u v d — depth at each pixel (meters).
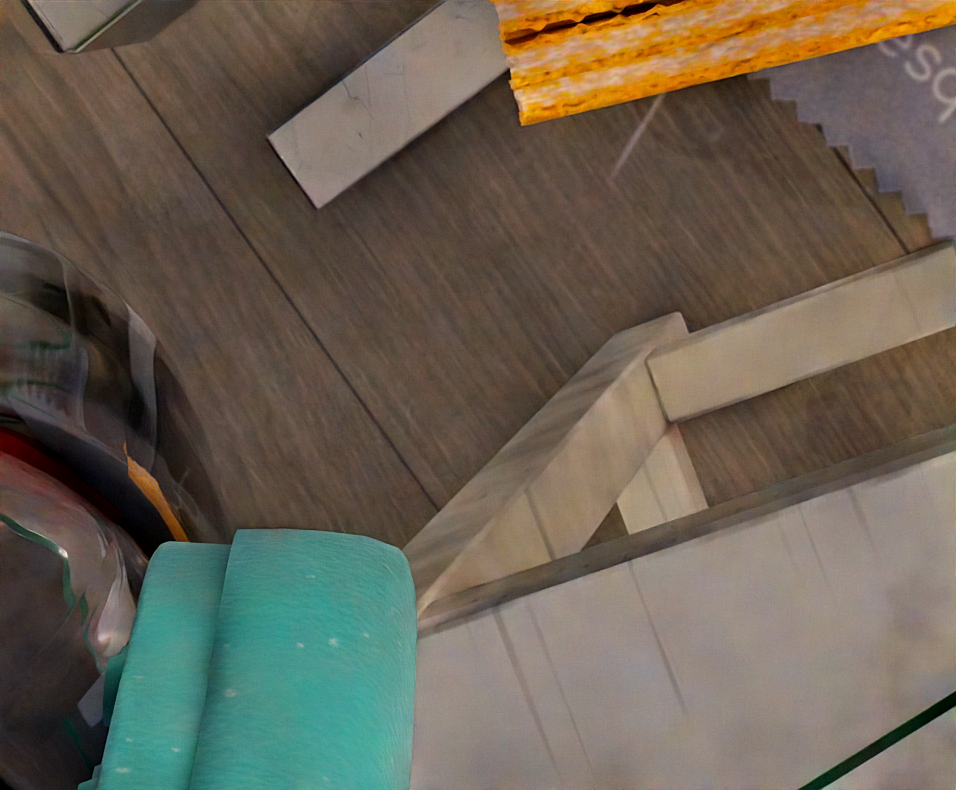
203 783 0.093
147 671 0.100
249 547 0.108
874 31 0.360
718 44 0.365
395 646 0.104
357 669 0.101
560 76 0.371
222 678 0.099
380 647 0.103
